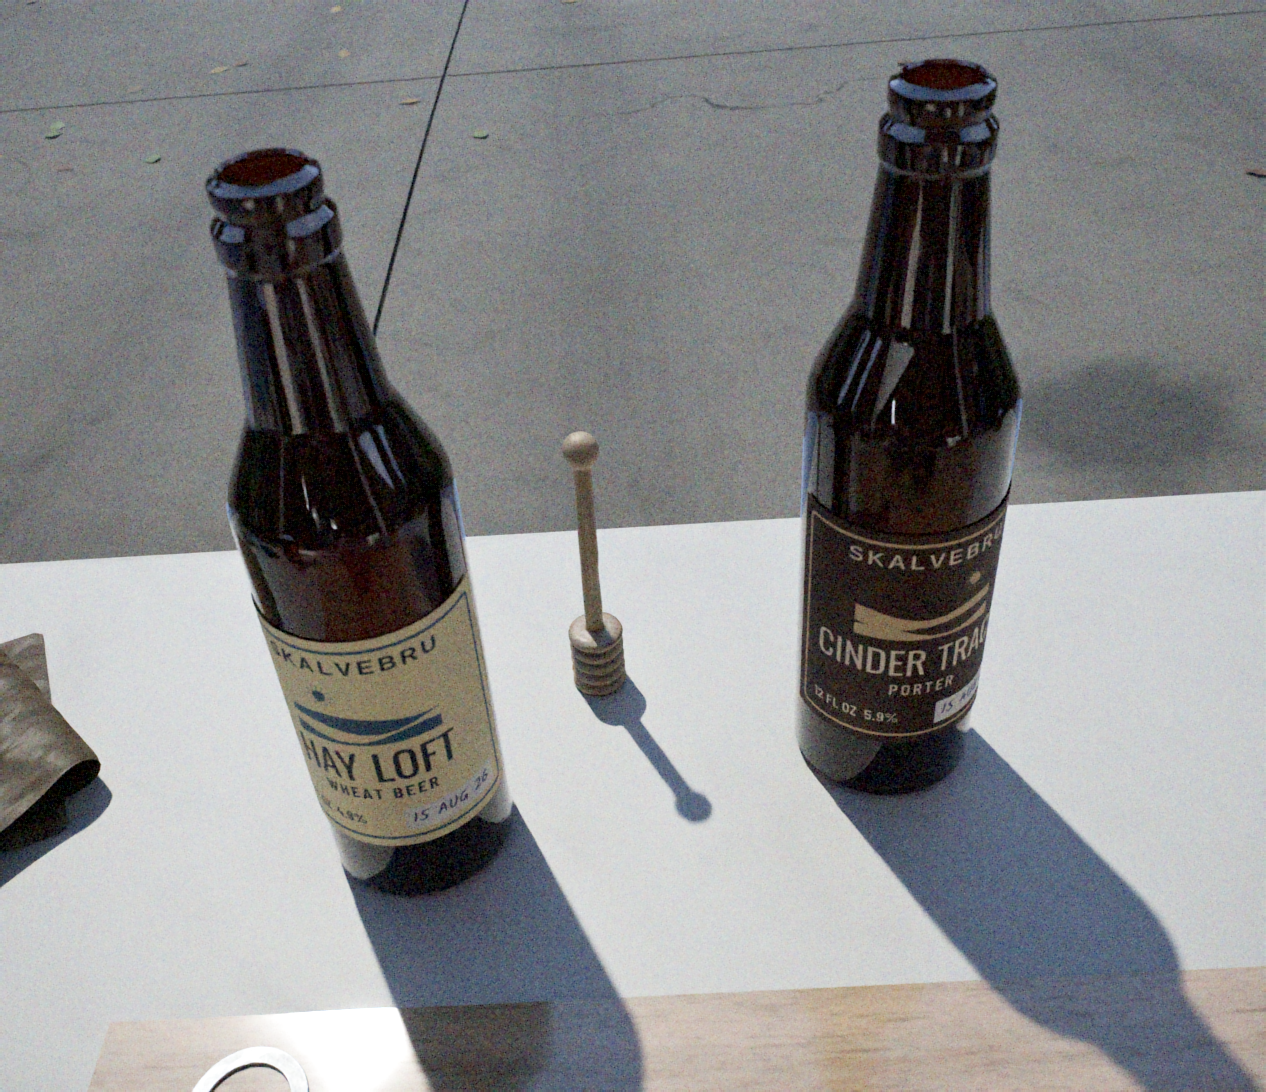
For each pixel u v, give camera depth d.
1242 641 0.463
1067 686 0.451
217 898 0.401
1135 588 0.490
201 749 0.453
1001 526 0.360
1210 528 0.515
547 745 0.444
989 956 0.368
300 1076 0.350
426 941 0.384
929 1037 0.349
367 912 0.394
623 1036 0.355
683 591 0.505
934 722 0.393
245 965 0.381
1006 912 0.379
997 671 0.459
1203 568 0.496
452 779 0.368
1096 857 0.393
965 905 0.382
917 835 0.404
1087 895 0.382
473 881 0.400
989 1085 0.337
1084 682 0.452
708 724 0.447
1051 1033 0.348
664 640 0.483
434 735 0.354
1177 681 0.450
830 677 0.391
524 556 0.529
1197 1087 0.333
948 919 0.379
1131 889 0.383
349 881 0.403
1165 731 0.432
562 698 0.462
